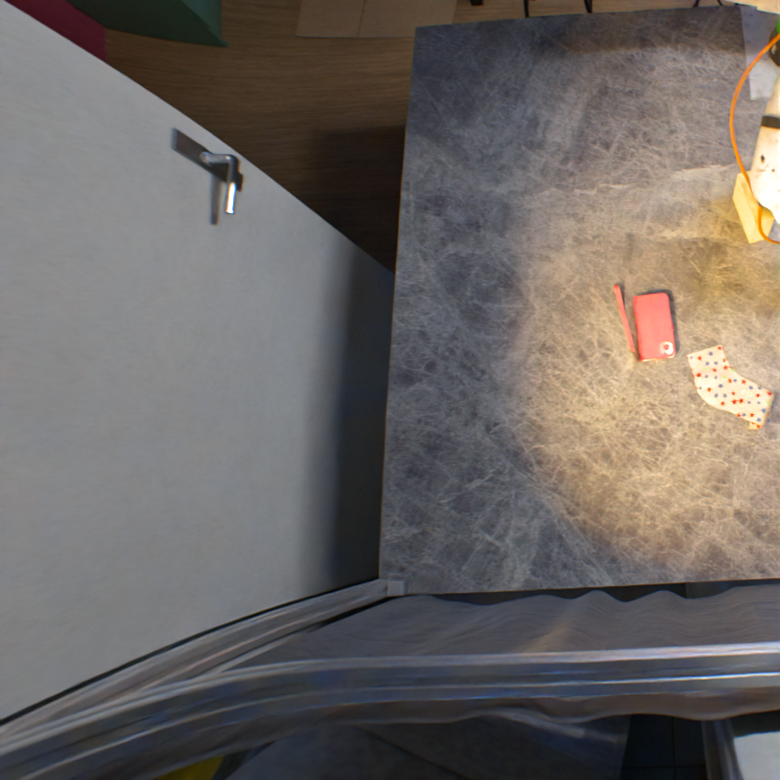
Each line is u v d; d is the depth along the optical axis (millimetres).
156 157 1022
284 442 1287
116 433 919
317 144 2279
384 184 2229
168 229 1023
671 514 1126
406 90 2328
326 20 2411
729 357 1196
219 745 519
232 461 1124
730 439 1157
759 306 1221
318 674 513
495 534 1124
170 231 1026
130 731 518
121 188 963
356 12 2418
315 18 2414
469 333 1220
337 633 810
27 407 843
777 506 1125
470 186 1301
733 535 1114
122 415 927
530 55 1380
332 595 931
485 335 1218
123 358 933
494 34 1397
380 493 1710
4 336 833
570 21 1401
